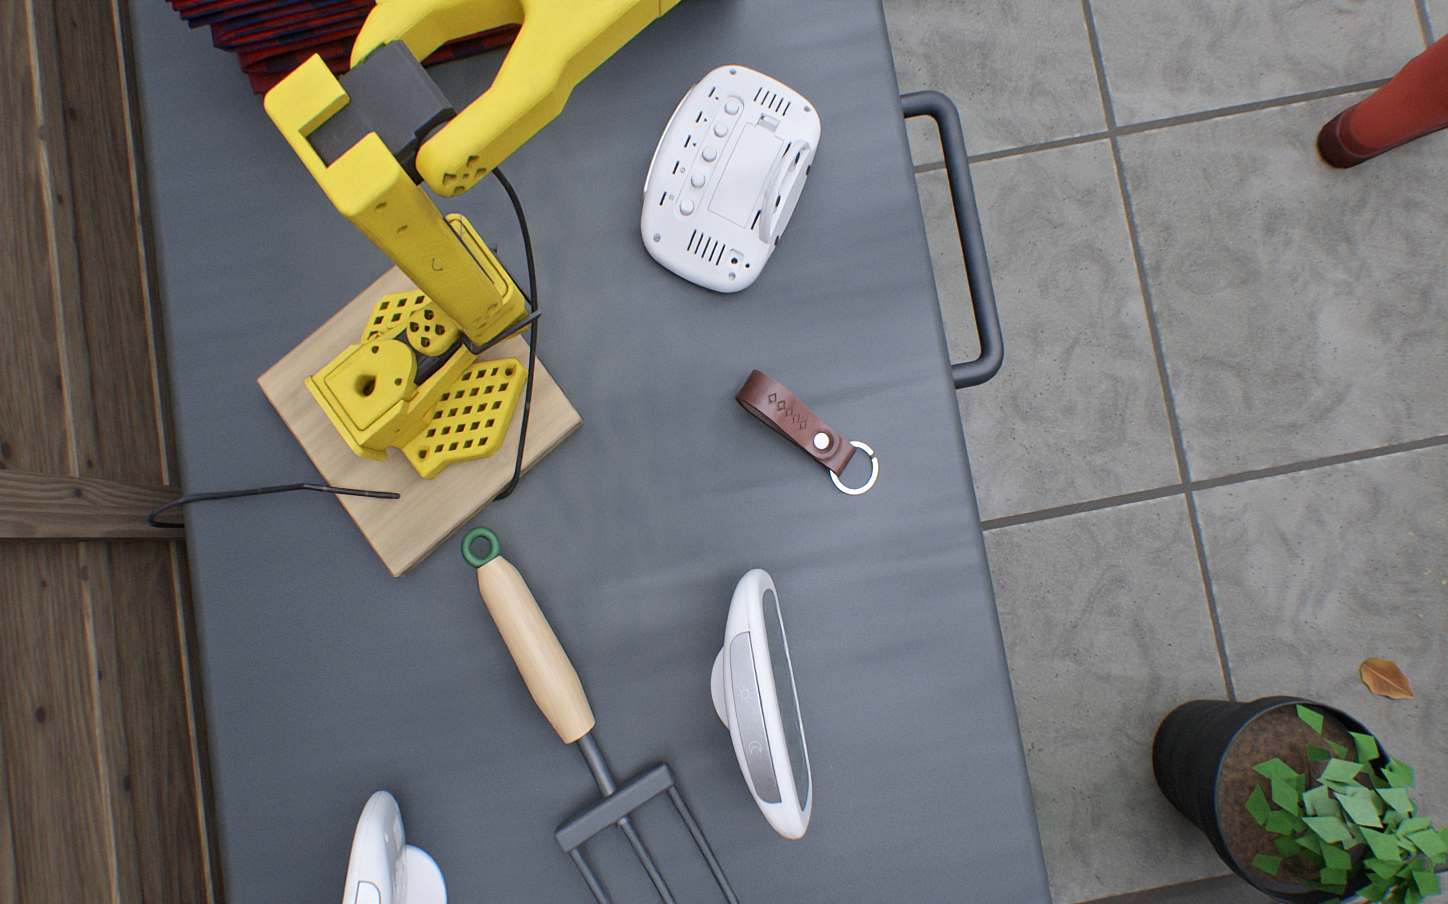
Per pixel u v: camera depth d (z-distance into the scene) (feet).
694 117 1.711
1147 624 3.520
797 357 1.761
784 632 1.684
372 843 1.431
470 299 1.215
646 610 1.718
